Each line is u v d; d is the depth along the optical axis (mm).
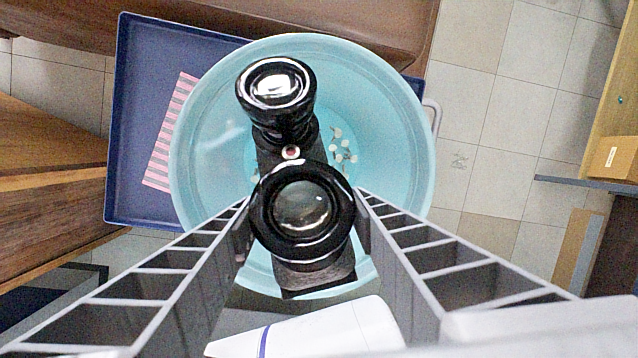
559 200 1513
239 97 113
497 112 1400
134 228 1290
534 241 1534
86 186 855
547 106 1425
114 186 523
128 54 497
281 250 83
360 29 529
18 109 981
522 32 1354
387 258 62
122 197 533
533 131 1437
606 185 1130
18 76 1150
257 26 538
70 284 1102
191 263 65
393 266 58
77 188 821
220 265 67
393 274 58
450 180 1427
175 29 498
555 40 1378
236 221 83
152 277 55
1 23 830
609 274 1515
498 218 1489
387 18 530
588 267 1588
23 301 962
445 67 1338
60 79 1168
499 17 1331
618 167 1121
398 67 630
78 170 777
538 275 1570
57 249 867
